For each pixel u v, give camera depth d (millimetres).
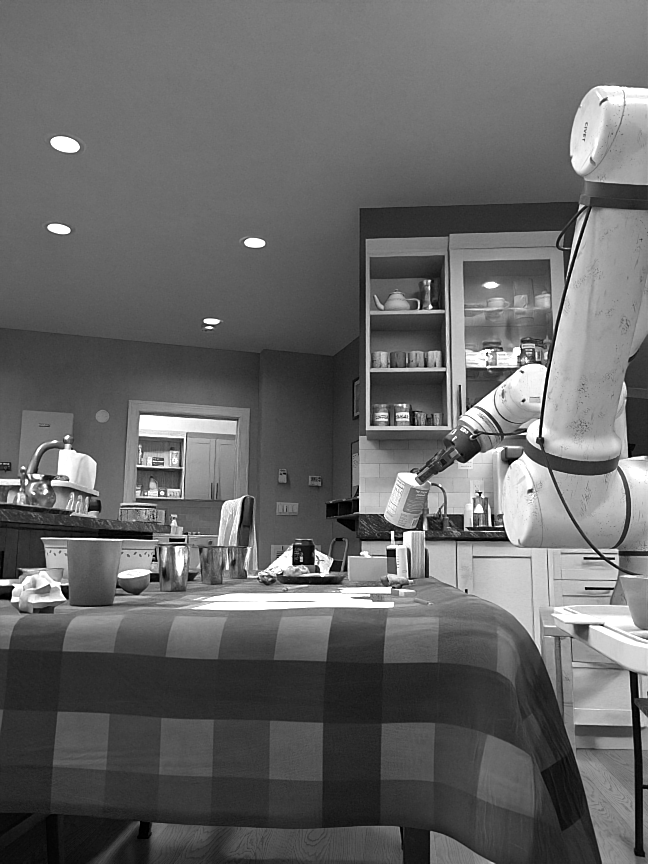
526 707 705
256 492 6556
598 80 2817
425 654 679
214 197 3782
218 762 675
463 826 630
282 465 6518
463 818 632
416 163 3432
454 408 3334
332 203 3836
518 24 2522
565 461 1154
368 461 3652
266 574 1531
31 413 5865
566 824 687
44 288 5134
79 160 3433
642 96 972
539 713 708
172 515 8496
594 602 3012
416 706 678
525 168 3468
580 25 2524
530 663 711
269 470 6472
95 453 6152
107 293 5223
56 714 696
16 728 696
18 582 1241
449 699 672
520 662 700
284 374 6656
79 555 943
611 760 2834
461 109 3010
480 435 1528
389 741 674
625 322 1079
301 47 2647
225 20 2515
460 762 650
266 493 6431
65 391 6149
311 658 682
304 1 2425
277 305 5447
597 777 2619
